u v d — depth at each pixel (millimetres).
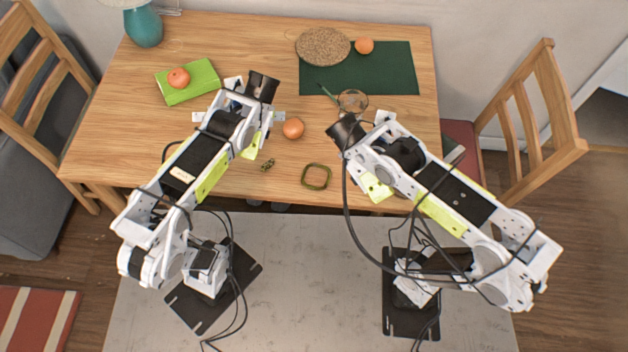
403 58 1336
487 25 1415
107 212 1864
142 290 934
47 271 1722
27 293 1664
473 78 1640
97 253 1763
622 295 1661
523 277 516
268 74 1305
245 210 1866
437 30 1456
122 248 568
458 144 1480
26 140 1325
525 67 1255
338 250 981
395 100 1246
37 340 1572
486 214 551
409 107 1232
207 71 1255
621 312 1627
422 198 571
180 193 606
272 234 1003
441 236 999
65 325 1599
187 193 564
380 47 1363
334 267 960
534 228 534
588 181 1938
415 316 892
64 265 1736
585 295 1662
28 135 1333
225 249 811
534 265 511
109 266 1732
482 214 551
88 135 1182
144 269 558
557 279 1696
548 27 1395
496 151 2029
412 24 1445
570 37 1420
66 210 1708
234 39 1390
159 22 1324
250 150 720
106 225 1830
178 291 922
